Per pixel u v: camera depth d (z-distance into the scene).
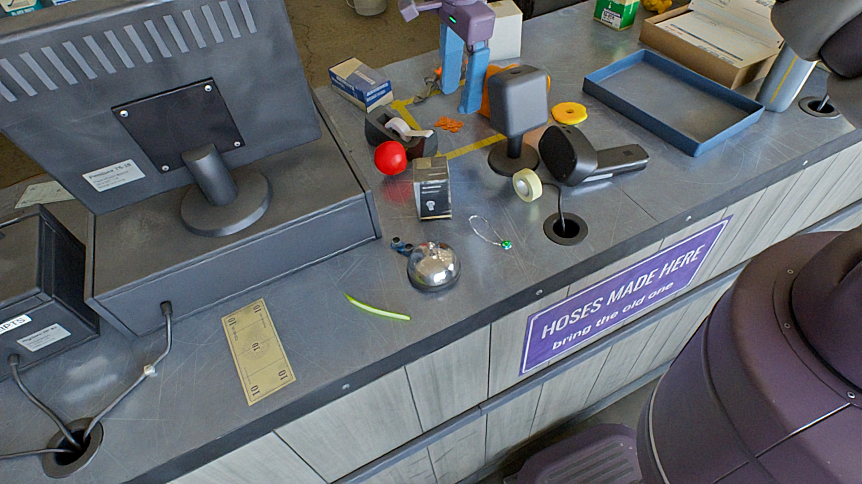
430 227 0.781
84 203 0.622
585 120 0.938
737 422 0.408
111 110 0.535
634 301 0.942
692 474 0.500
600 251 0.719
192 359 0.653
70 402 0.625
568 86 1.022
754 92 0.953
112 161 0.592
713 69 0.977
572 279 0.738
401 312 0.676
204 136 0.618
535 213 0.782
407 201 0.826
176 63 0.532
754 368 0.385
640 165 0.812
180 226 0.672
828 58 0.320
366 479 0.944
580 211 0.777
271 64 0.588
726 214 0.849
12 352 0.628
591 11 1.245
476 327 0.698
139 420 0.601
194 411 0.603
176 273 0.632
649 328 1.138
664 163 0.837
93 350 0.676
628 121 0.924
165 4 0.480
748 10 1.005
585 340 0.970
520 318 0.748
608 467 1.231
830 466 0.334
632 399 1.538
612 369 1.249
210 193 0.654
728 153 0.841
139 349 0.671
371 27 3.490
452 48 0.819
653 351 1.323
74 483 0.556
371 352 0.638
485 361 0.804
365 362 0.629
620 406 1.527
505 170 0.846
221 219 0.657
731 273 1.089
